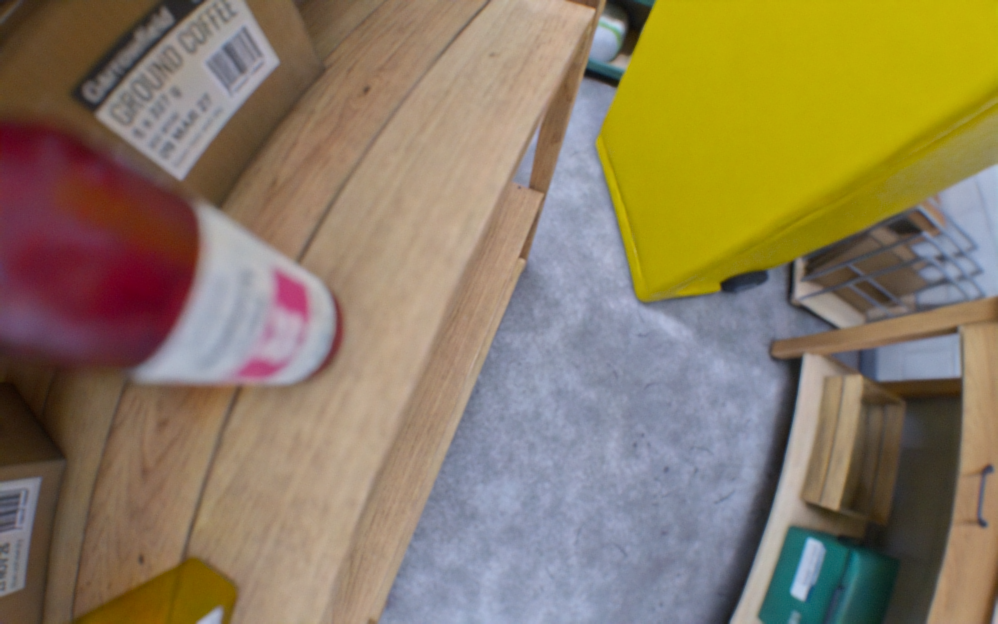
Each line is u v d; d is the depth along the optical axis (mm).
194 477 159
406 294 195
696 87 652
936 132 220
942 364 758
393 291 195
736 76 524
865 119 303
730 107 566
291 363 135
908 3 187
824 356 999
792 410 1103
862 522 825
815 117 383
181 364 78
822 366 970
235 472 163
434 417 556
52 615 110
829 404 894
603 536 979
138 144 124
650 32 761
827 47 321
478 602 909
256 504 159
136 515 147
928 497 649
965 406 382
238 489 161
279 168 214
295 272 136
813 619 570
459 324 596
